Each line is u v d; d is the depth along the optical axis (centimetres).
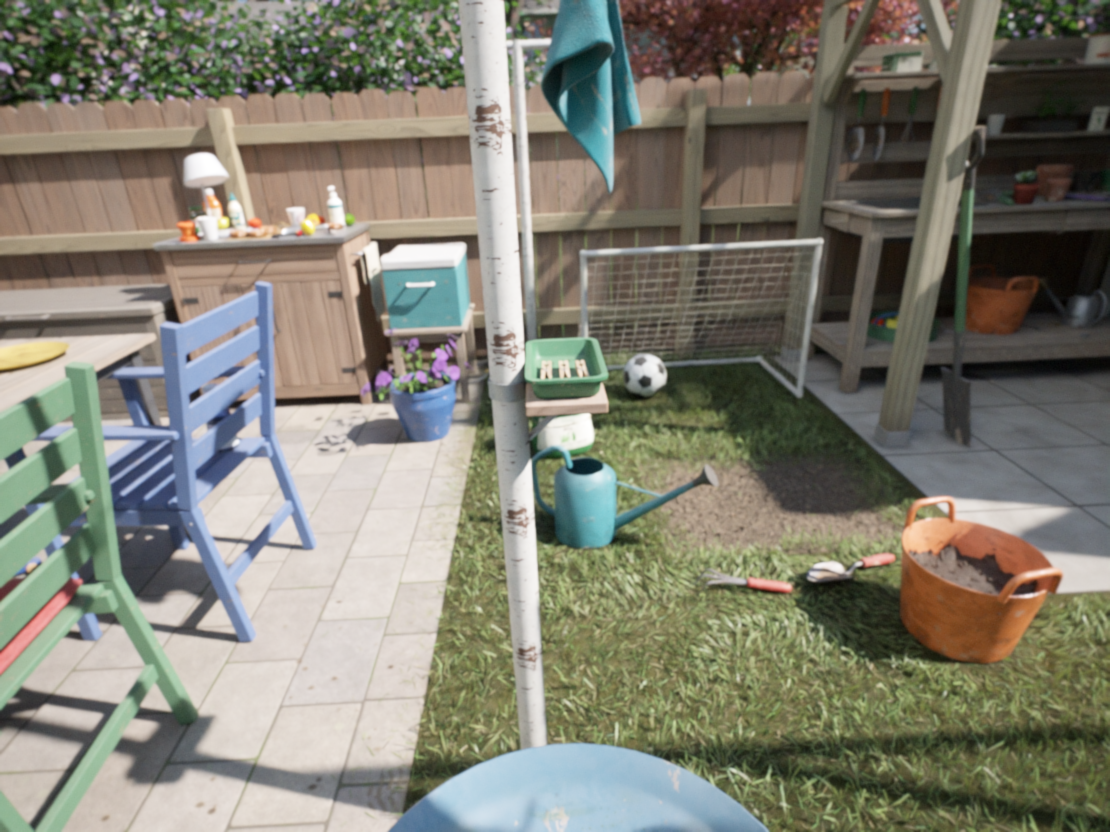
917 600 161.8
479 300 376.3
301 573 203.1
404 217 355.7
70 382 114.7
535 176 349.0
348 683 160.8
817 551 203.6
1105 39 295.5
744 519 226.0
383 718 150.6
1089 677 153.7
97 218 350.7
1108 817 121.7
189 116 331.6
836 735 141.1
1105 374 331.5
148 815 130.7
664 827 60.6
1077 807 124.9
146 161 340.5
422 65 384.2
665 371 322.2
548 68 107.9
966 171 224.9
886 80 335.3
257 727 149.6
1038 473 241.8
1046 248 374.4
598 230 361.9
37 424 107.1
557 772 64.5
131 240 352.4
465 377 324.9
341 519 231.5
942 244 232.1
